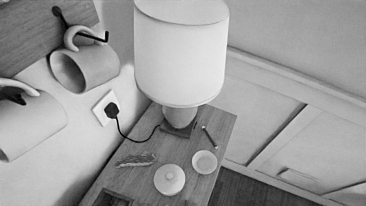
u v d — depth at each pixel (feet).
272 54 1.957
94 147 1.641
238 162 4.366
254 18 1.724
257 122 2.950
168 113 1.838
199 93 1.324
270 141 3.237
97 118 1.502
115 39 1.375
